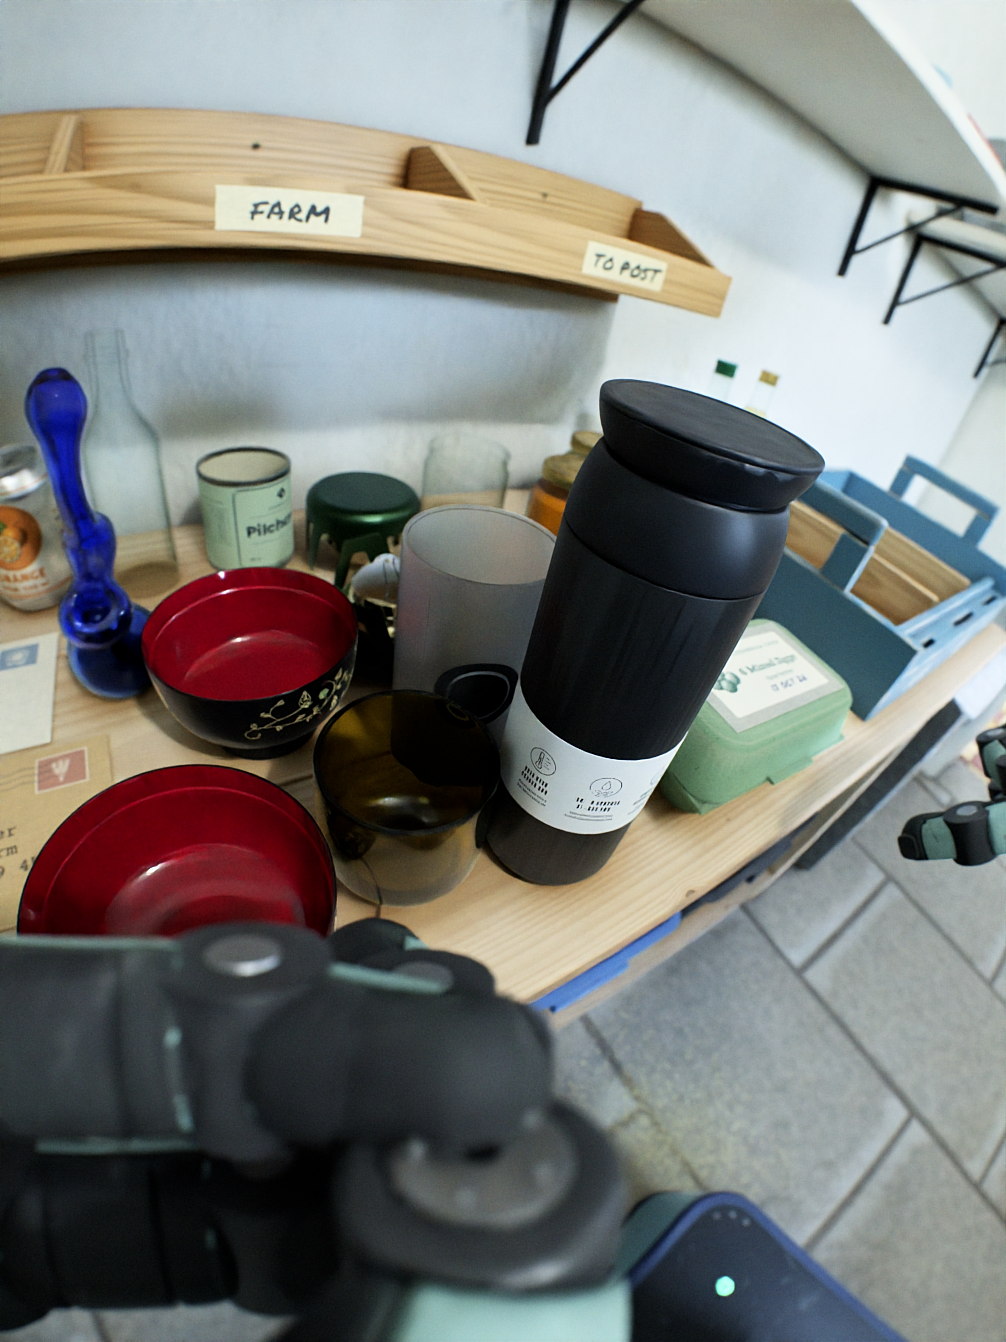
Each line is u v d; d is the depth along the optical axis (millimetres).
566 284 507
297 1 242
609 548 160
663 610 161
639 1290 431
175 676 291
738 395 767
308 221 257
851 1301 411
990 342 1084
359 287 426
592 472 163
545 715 209
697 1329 396
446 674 255
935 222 634
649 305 586
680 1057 881
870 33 251
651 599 160
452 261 315
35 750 268
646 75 388
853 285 724
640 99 405
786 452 145
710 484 139
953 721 841
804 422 899
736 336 685
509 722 242
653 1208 582
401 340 479
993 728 261
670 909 284
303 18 253
